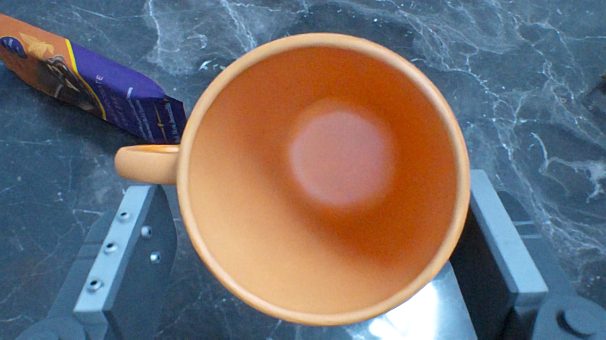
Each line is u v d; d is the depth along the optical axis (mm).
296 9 466
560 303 75
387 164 152
